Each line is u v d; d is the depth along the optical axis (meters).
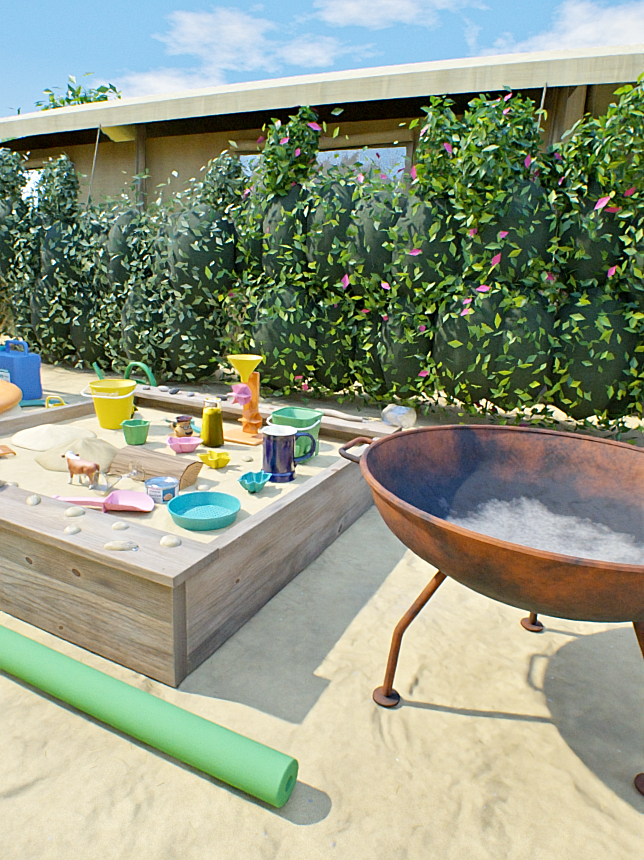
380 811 0.778
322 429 2.078
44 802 0.757
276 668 1.067
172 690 0.992
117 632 1.028
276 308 3.077
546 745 0.910
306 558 1.443
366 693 1.012
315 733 0.912
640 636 0.813
